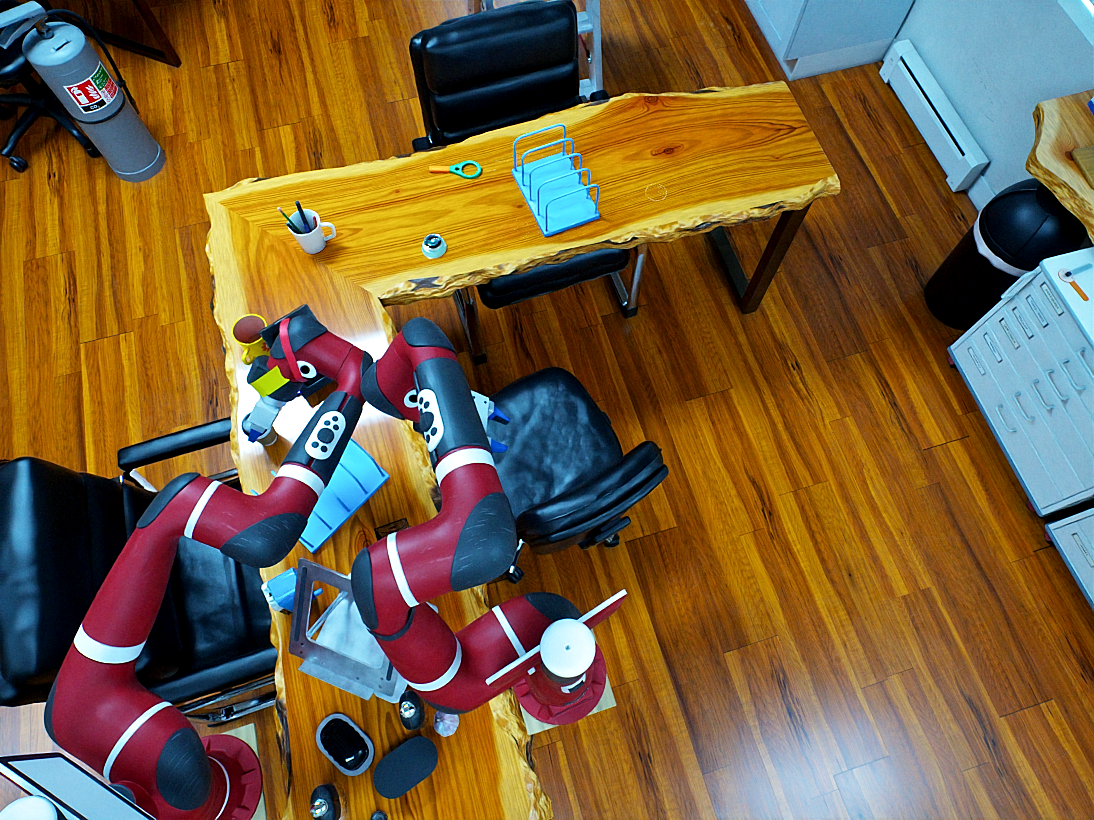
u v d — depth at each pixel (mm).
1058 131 2352
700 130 2304
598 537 1803
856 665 2420
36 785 1073
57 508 1649
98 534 1756
